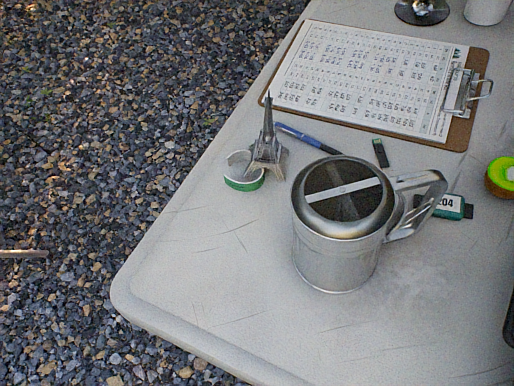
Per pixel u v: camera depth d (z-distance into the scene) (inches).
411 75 28.11
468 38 29.96
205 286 21.57
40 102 72.83
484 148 24.87
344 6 32.97
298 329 20.08
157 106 71.14
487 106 26.54
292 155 25.66
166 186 62.24
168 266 22.32
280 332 20.07
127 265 22.54
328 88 28.08
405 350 19.25
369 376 18.78
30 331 51.86
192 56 77.20
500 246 21.57
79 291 54.41
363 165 18.03
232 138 26.74
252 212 23.71
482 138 25.26
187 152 65.10
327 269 19.00
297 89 28.25
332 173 18.04
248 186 24.08
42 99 73.71
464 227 22.28
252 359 19.52
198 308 20.99
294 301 20.81
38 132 69.34
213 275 21.86
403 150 25.23
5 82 76.31
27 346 50.99
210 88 72.28
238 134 26.88
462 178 23.89
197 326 20.56
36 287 55.04
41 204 61.98
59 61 78.49
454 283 20.73
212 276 21.83
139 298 21.55
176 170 63.81
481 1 29.34
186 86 73.02
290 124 27.01
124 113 70.70
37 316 52.68
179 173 62.98
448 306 20.16
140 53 78.27
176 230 23.45
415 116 26.22
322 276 19.77
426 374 18.67
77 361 49.71
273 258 22.11
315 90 28.07
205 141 65.93
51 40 82.27
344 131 26.36
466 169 24.19
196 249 22.73
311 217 16.88
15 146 67.91
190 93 71.85
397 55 29.23
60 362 49.56
